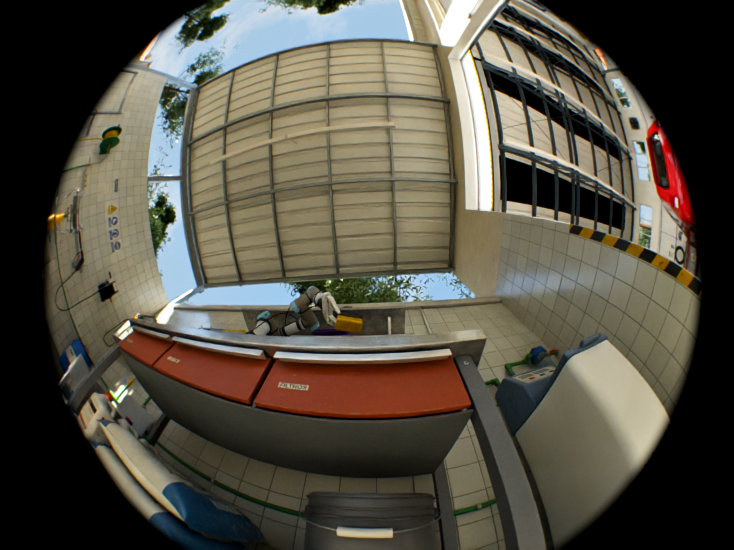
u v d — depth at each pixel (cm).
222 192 274.0
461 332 45.7
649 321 26.1
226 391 33.1
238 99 208.3
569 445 25.7
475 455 59.7
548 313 117.4
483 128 199.2
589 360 34.6
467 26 77.0
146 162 130.9
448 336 44.8
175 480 12.4
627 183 240.6
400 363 43.5
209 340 45.4
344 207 304.7
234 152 219.0
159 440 42.7
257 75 191.5
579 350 39.8
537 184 341.8
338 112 241.9
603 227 353.6
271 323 92.0
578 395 30.9
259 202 291.3
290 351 44.7
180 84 112.4
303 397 34.6
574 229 85.0
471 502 38.1
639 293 35.3
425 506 21.5
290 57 183.0
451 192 292.3
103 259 87.8
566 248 95.7
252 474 50.6
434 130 257.7
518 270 158.9
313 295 94.1
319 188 288.5
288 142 256.9
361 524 16.4
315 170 277.4
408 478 55.5
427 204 307.6
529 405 53.3
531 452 41.8
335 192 295.2
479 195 258.7
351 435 33.5
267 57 166.9
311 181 284.7
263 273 337.2
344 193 294.5
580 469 15.3
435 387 35.8
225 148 242.5
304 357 42.0
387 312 146.9
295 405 32.5
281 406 31.9
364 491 50.7
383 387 37.1
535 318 133.6
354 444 35.3
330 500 21.9
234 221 297.5
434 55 188.3
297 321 96.9
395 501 21.4
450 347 43.5
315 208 302.6
